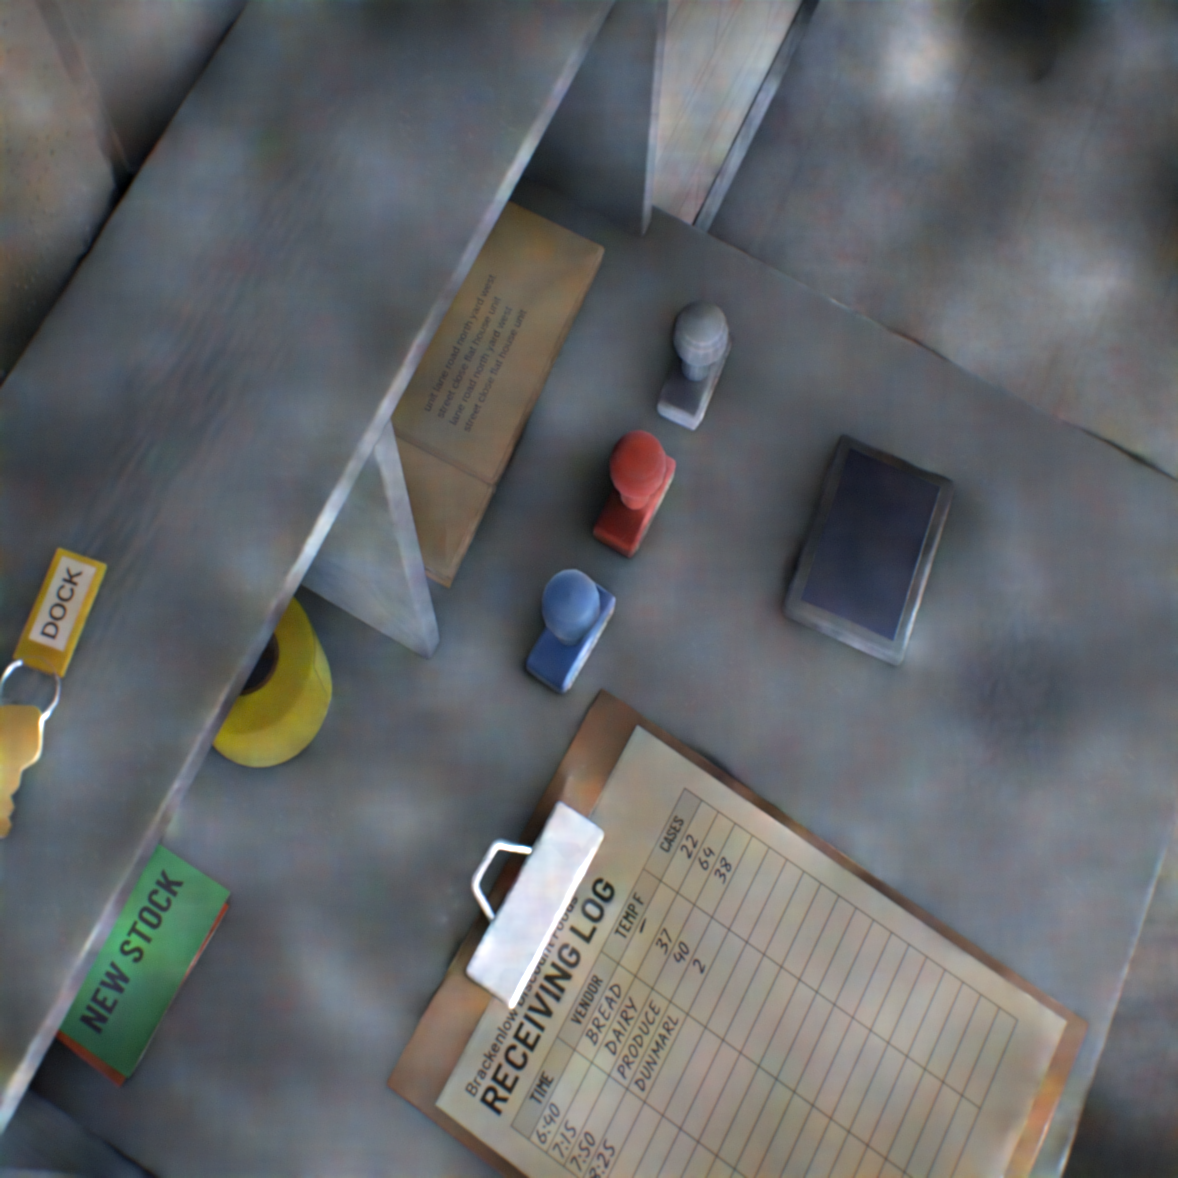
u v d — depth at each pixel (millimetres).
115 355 625
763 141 2152
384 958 818
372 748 855
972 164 2142
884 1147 783
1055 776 853
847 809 846
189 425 615
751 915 820
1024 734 861
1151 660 875
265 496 605
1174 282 2083
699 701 865
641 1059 796
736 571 891
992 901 830
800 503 905
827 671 872
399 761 853
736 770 853
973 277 2083
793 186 2128
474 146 659
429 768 852
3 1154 580
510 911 814
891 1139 784
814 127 2160
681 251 960
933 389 930
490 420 907
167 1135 788
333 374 623
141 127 665
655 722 861
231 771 850
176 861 830
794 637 878
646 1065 795
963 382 932
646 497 878
